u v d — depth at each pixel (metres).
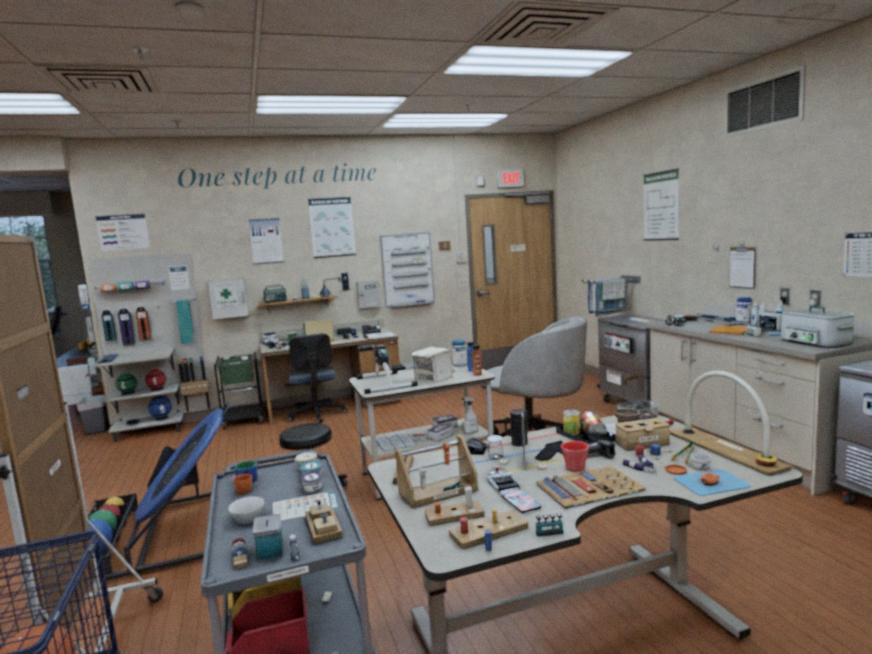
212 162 5.556
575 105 5.259
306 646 1.704
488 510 2.006
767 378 3.635
